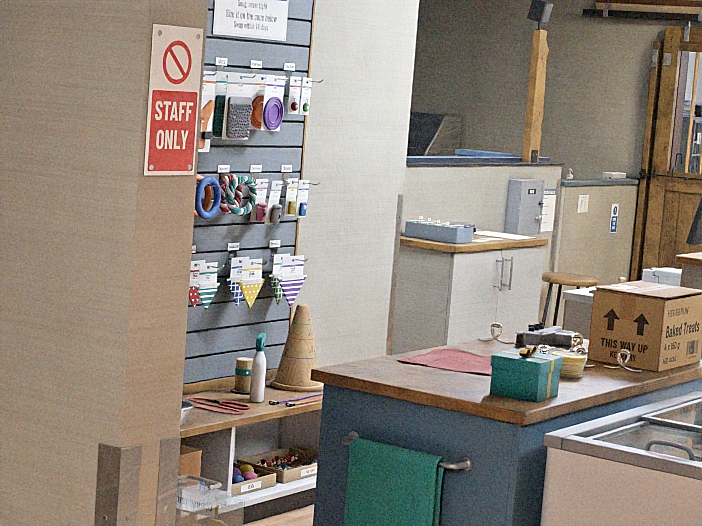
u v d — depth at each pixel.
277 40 6.396
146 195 2.204
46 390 2.304
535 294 8.533
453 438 4.090
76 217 2.254
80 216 2.249
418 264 7.934
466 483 4.075
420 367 4.451
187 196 2.273
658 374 4.631
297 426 6.692
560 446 3.897
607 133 11.646
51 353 2.295
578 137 11.778
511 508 4.005
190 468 3.166
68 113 2.252
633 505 3.795
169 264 2.260
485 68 12.187
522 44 11.999
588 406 4.225
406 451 4.098
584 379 4.461
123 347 2.216
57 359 2.288
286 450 6.653
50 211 2.282
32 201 2.301
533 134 9.175
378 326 7.306
